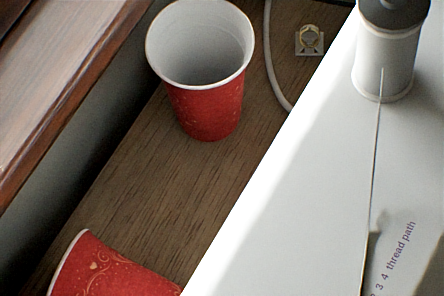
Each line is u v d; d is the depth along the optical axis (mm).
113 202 779
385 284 430
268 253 440
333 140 464
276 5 857
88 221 772
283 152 465
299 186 454
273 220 447
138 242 761
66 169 818
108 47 647
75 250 681
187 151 796
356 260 436
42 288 749
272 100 813
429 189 449
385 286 429
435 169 454
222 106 740
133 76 861
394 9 420
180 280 745
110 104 842
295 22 847
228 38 753
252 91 818
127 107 878
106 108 838
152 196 779
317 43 815
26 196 773
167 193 779
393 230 441
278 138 473
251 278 435
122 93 855
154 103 818
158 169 790
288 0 858
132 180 787
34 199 788
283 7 855
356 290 429
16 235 786
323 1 838
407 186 451
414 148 459
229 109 753
